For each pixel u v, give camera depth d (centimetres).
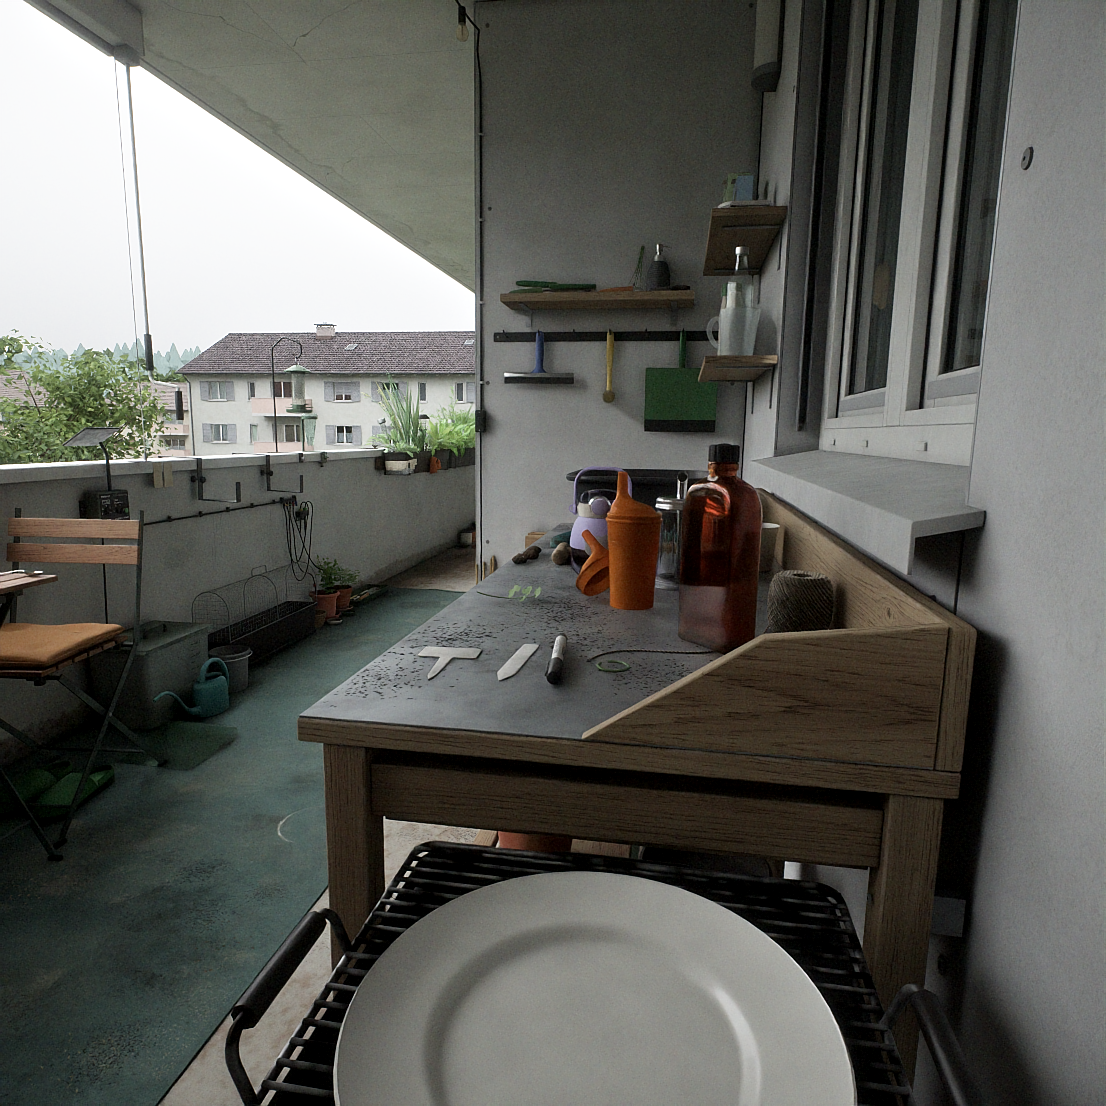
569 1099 32.7
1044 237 45.6
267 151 384.0
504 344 263.8
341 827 58.8
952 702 49.1
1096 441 39.0
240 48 280.2
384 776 58.4
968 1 94.3
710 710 52.0
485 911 43.6
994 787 49.4
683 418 252.9
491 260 259.9
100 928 158.8
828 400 162.4
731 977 39.1
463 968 39.7
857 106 152.3
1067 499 41.6
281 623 356.4
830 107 159.5
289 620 363.7
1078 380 41.0
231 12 256.0
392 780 58.3
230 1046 33.1
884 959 52.9
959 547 57.2
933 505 58.8
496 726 56.1
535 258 257.3
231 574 349.1
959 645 48.4
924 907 51.8
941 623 49.4
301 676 322.3
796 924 45.6
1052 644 42.6
